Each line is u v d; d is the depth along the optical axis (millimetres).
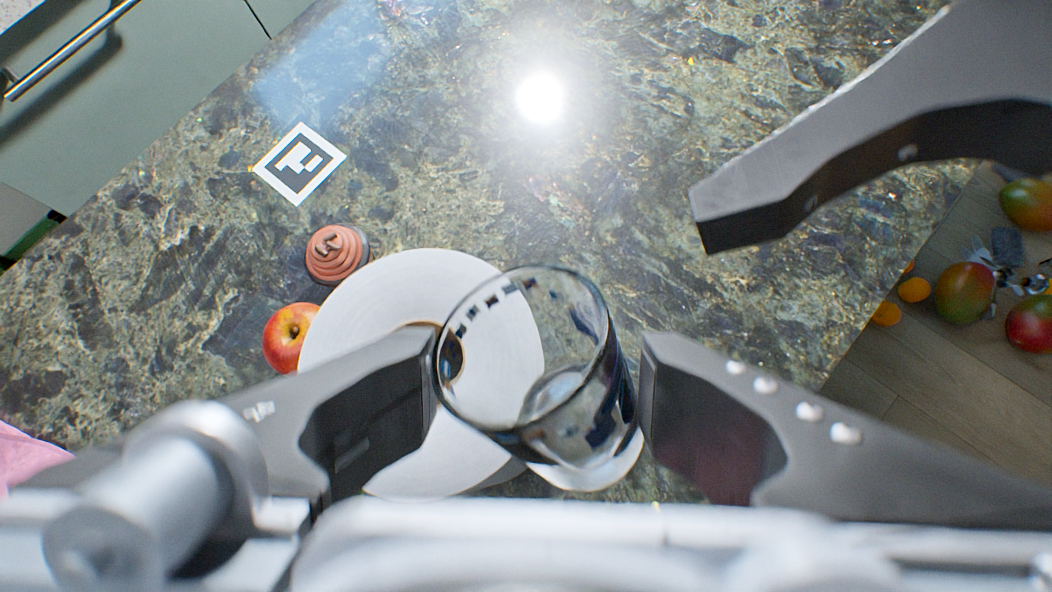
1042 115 106
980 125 115
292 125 595
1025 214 1195
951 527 61
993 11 111
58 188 719
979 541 59
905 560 58
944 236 1259
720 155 530
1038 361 1150
